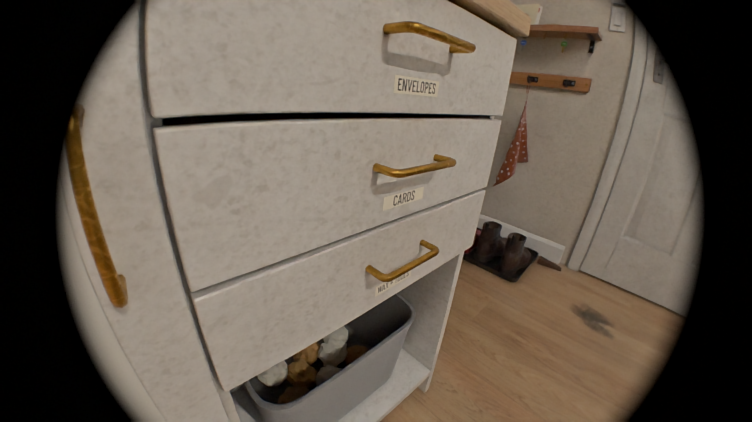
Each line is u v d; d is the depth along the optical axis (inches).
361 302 13.15
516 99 53.84
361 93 9.05
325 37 7.50
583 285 48.26
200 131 6.20
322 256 10.35
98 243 4.44
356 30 8.08
